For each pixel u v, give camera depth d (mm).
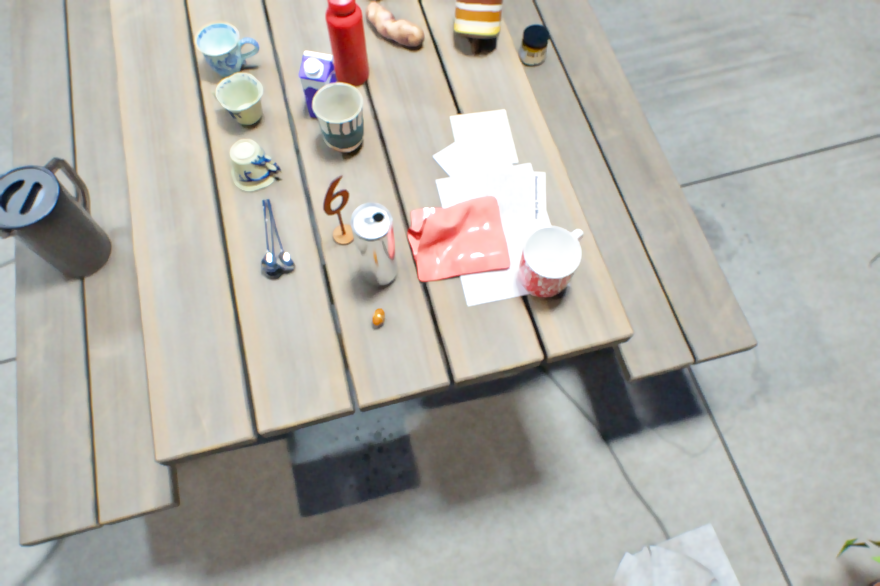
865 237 1855
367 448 1615
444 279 968
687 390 1676
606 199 1398
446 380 907
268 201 1009
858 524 1549
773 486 1583
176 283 964
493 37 1101
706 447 1619
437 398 1665
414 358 920
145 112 1088
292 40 1151
